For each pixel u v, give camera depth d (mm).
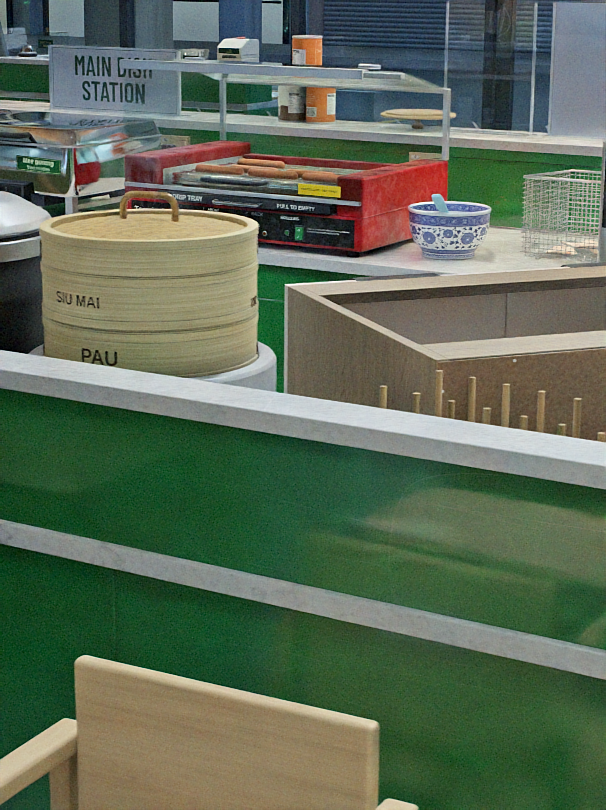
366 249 3492
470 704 1603
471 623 1574
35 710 1895
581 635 1523
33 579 1855
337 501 1626
